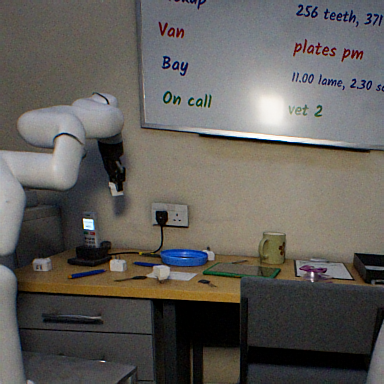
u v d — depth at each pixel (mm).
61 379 1066
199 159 1723
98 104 1211
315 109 1686
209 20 1560
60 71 1585
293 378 1354
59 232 1741
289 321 1213
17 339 945
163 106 1639
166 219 1740
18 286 1224
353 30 1607
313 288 1169
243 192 1779
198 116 1661
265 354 1516
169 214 1753
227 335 1902
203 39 1578
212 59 1601
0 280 870
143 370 1362
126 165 1708
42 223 1610
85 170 1702
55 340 1306
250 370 1384
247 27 1577
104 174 1713
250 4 1554
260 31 1584
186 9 1543
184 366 1854
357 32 1611
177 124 1664
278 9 1566
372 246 1898
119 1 1529
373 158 1776
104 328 1306
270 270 1573
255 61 1615
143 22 1546
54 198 1727
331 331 1227
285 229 1843
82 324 1297
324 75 1649
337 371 1431
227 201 1785
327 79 1655
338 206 1829
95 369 1131
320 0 1567
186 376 1912
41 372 1091
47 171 952
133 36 1567
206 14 1553
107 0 1526
